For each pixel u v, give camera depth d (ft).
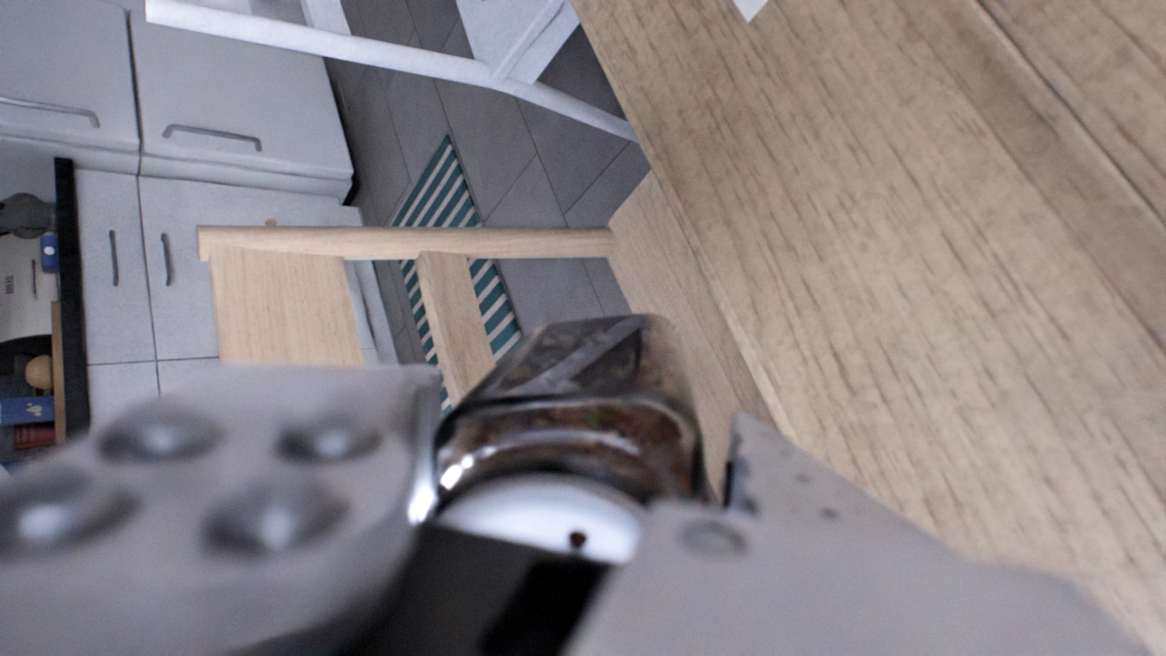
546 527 0.238
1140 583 0.452
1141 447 0.450
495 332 5.470
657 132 0.794
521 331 5.208
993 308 0.518
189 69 6.680
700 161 0.744
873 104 0.587
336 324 1.557
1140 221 0.447
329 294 1.580
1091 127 0.467
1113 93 0.456
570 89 4.634
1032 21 0.492
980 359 0.526
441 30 6.091
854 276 0.606
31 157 5.648
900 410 0.577
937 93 0.545
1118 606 0.462
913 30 0.559
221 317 1.392
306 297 1.538
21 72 5.576
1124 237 0.453
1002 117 0.509
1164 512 0.441
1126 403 0.455
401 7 6.744
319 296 1.561
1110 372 0.462
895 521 0.196
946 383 0.546
